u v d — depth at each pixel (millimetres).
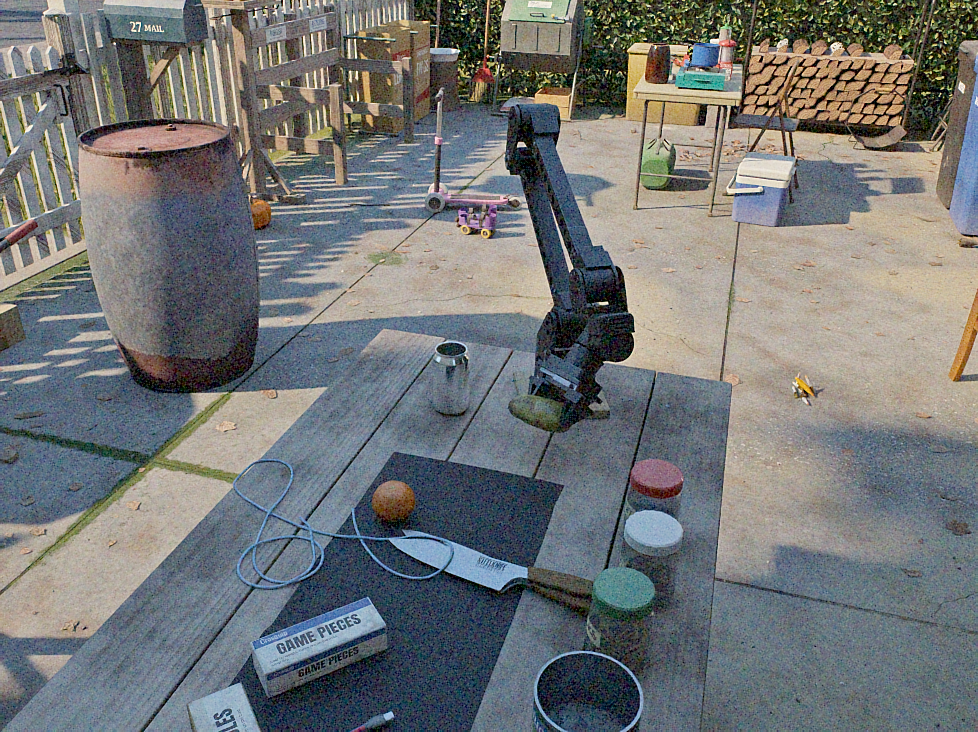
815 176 5939
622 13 7546
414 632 1058
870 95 6807
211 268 2909
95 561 2323
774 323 3777
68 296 3870
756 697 1967
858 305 3973
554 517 1267
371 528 1234
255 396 3120
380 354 1716
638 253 4518
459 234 4721
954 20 6933
